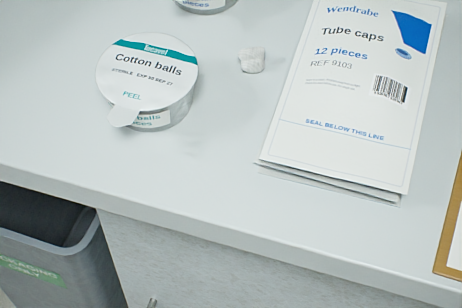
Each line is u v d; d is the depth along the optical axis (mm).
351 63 714
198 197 679
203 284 911
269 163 681
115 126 660
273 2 813
